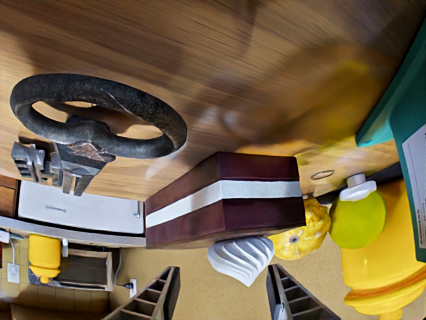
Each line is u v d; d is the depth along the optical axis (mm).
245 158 147
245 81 96
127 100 71
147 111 74
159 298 92
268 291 105
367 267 250
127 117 112
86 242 1136
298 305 81
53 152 143
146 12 70
